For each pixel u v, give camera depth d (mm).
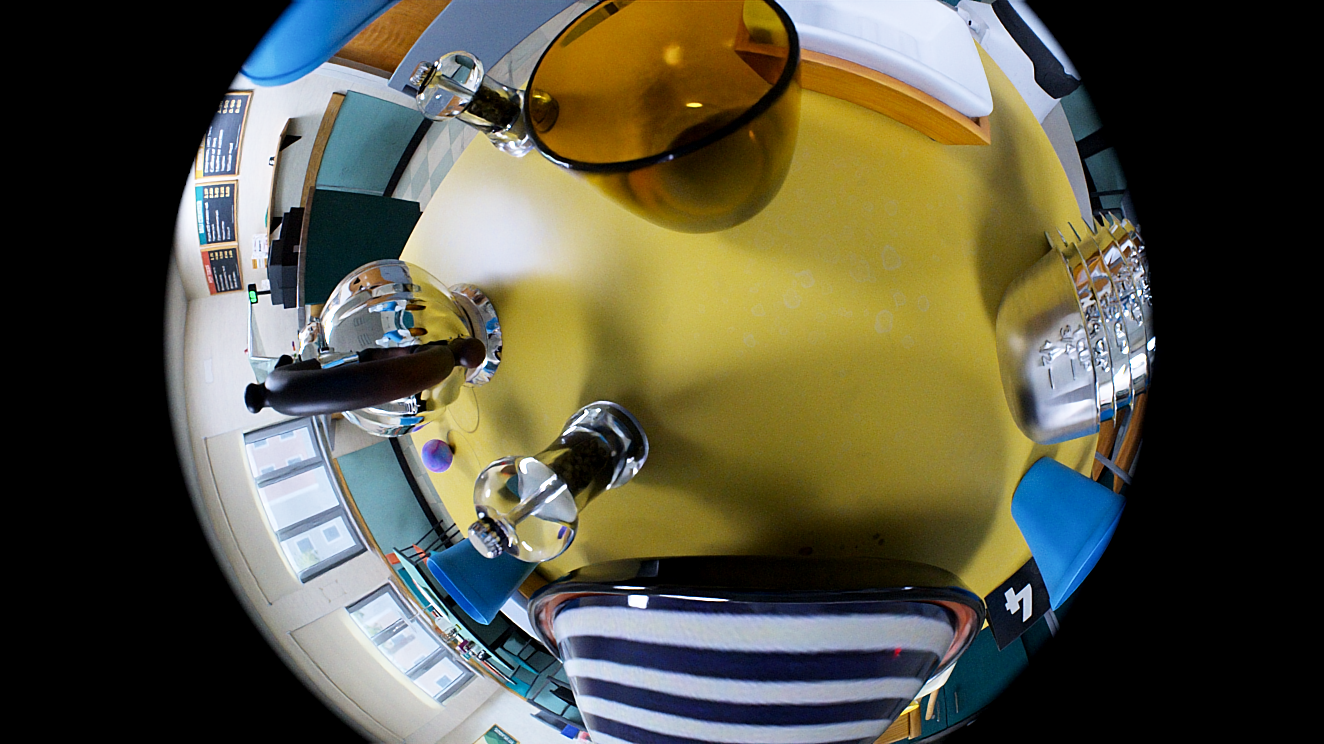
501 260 180
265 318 933
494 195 178
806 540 128
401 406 106
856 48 54
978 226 77
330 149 826
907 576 52
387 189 1624
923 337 99
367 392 56
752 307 128
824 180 108
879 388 110
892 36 56
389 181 1572
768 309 125
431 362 82
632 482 163
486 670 1245
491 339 183
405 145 1396
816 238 113
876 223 102
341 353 84
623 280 149
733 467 140
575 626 97
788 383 126
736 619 70
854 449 116
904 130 85
